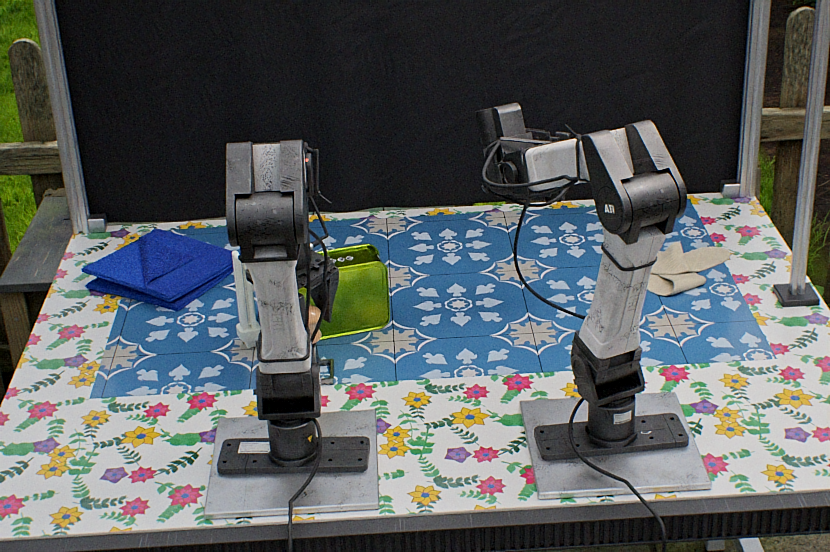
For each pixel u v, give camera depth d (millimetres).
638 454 1804
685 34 2437
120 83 2422
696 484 1742
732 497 1735
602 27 2425
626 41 2435
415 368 2040
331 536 1698
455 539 1710
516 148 1874
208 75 2427
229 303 2247
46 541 1709
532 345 2087
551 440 1823
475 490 1764
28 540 1712
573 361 1793
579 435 1831
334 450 1821
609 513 1716
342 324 2127
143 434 1911
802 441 1834
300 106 2462
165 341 2142
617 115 2502
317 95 2450
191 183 2516
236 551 1702
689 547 2942
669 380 1984
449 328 2144
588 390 1774
